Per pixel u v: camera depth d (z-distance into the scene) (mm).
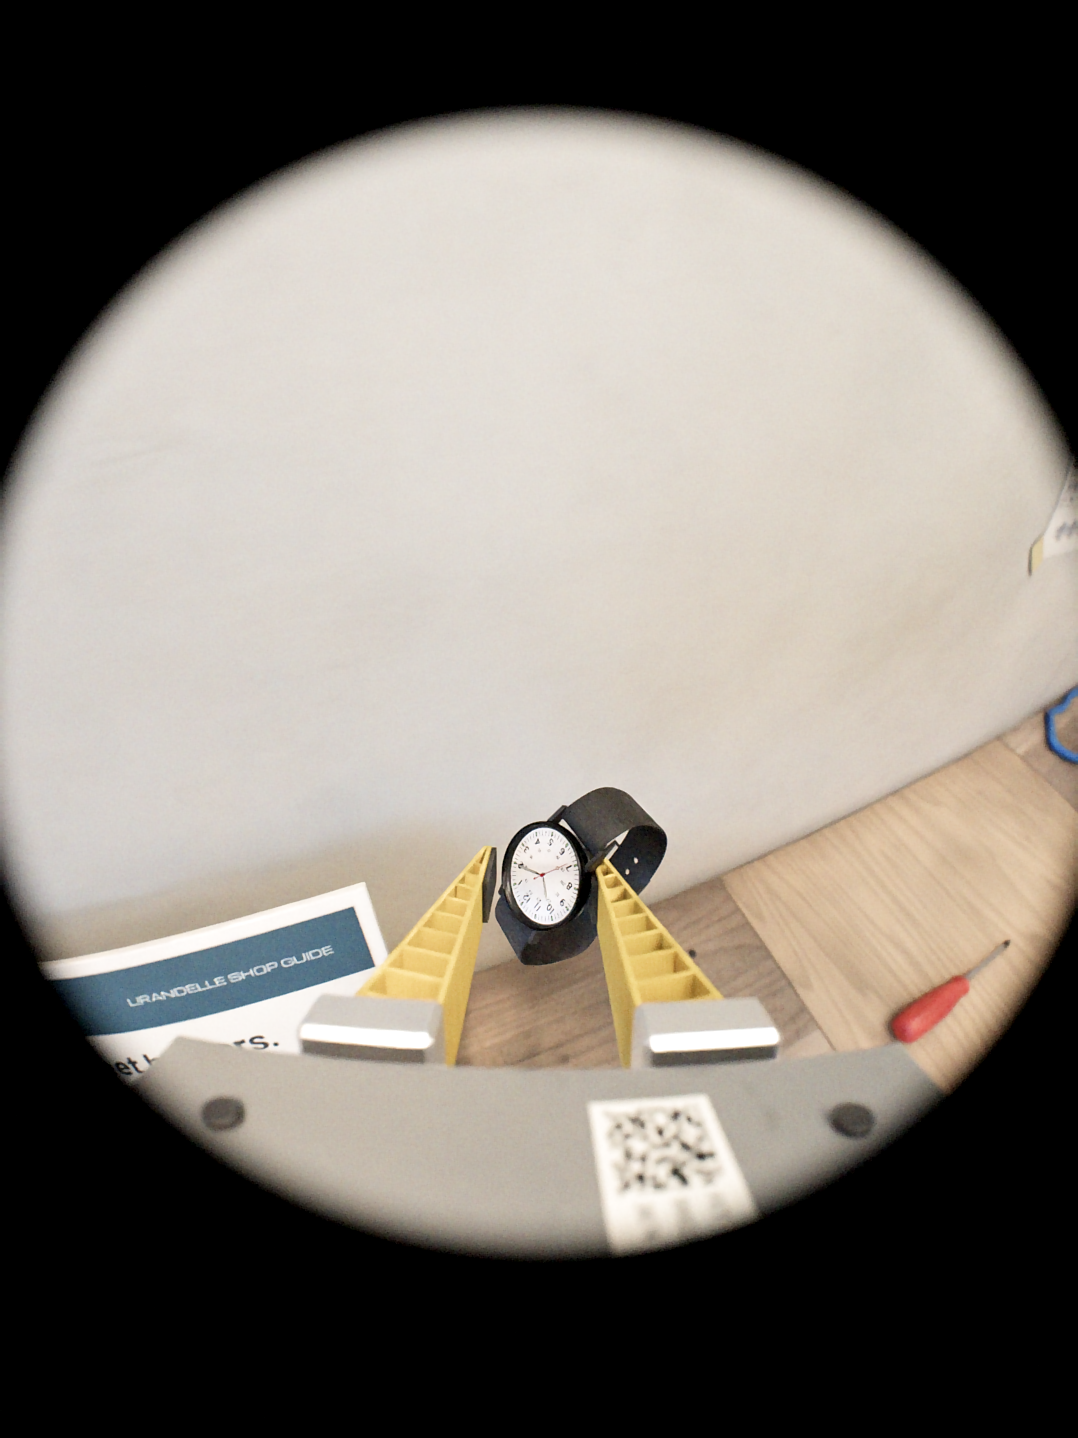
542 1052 419
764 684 343
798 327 190
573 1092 69
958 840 573
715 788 412
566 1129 62
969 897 514
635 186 139
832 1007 439
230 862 258
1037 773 649
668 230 151
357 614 199
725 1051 80
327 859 285
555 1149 58
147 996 212
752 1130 60
